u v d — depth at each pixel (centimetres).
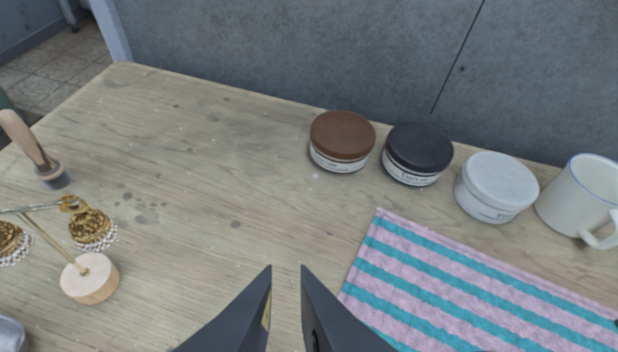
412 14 45.4
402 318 34.8
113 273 34.8
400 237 41.2
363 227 42.5
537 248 41.9
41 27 218.6
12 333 31.4
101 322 33.3
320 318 8.4
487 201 41.1
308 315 9.8
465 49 46.6
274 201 44.3
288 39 54.0
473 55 46.8
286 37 53.8
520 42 43.7
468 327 34.5
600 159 42.1
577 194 39.3
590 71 43.6
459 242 41.8
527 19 41.6
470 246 41.5
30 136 37.5
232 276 37.3
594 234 43.7
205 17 55.7
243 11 52.8
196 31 58.3
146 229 40.5
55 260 37.2
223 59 61.0
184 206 42.9
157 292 35.6
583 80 44.7
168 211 42.3
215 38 58.2
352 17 48.2
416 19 45.7
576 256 41.4
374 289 36.7
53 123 51.4
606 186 43.0
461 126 55.9
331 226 42.3
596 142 50.5
